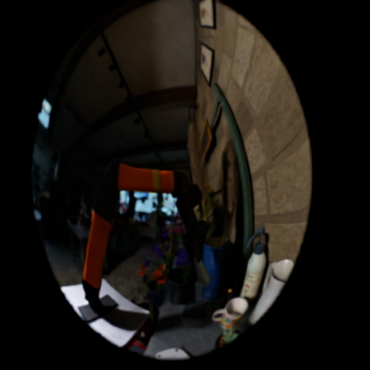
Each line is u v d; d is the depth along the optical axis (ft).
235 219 1.647
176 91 4.636
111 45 1.544
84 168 13.194
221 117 2.123
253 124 0.924
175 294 1.399
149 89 4.797
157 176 0.901
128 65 3.066
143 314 0.439
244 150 1.304
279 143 0.431
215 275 1.009
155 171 0.904
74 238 4.043
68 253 1.826
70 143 6.594
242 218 1.365
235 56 0.694
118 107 5.383
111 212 0.559
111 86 3.828
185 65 3.476
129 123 7.234
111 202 0.576
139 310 0.483
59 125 3.139
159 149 10.254
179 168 14.955
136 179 0.788
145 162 14.706
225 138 2.097
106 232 0.539
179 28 1.597
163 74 3.990
